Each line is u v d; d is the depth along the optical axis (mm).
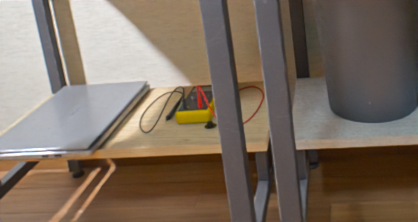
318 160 1208
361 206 1017
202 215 1048
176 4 1173
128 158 1278
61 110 1038
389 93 855
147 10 1185
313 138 844
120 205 1117
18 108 1289
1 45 1251
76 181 1240
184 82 1218
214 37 617
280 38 608
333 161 1196
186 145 871
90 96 1099
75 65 1241
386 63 839
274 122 635
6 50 1253
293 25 1096
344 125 877
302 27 1095
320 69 1170
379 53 833
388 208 1002
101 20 1204
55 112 1031
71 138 901
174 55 1204
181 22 1182
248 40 1174
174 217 1052
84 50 1228
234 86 634
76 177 1254
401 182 1082
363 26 822
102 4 1194
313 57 1165
